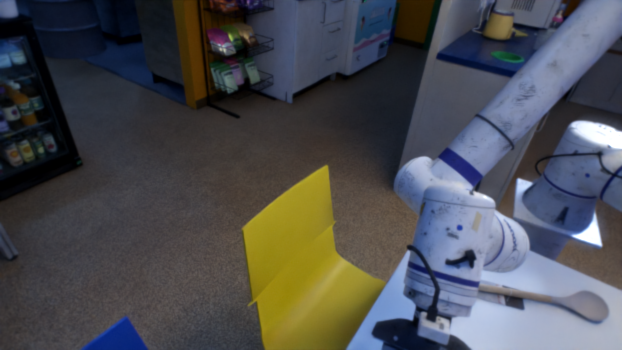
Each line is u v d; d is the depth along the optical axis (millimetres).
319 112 3144
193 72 2857
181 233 1889
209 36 2793
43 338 1398
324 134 2838
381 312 761
